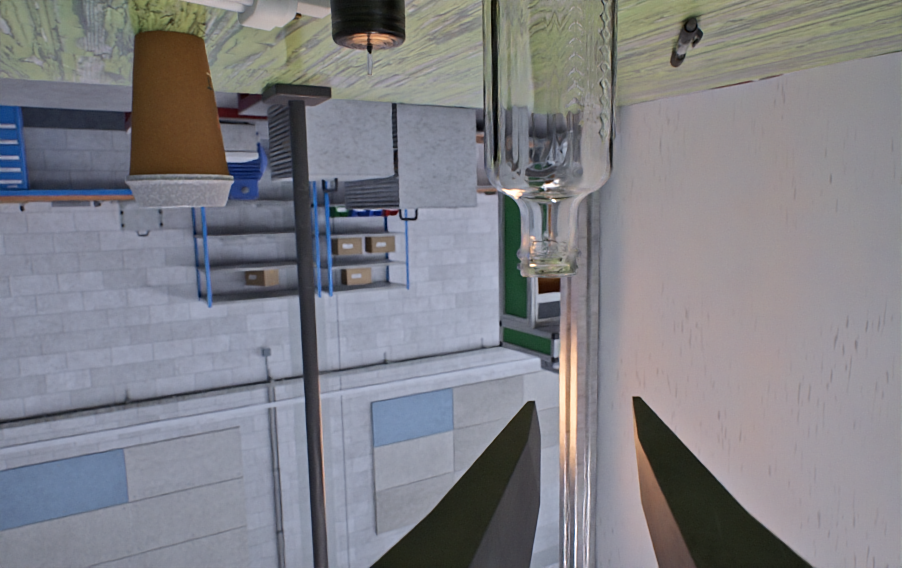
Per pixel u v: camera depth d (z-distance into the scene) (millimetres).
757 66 623
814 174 645
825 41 529
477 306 8944
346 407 8118
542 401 9693
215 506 7393
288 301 7582
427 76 638
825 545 671
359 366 8143
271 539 7816
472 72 623
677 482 96
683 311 813
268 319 7490
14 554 6436
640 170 849
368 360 8197
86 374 6607
